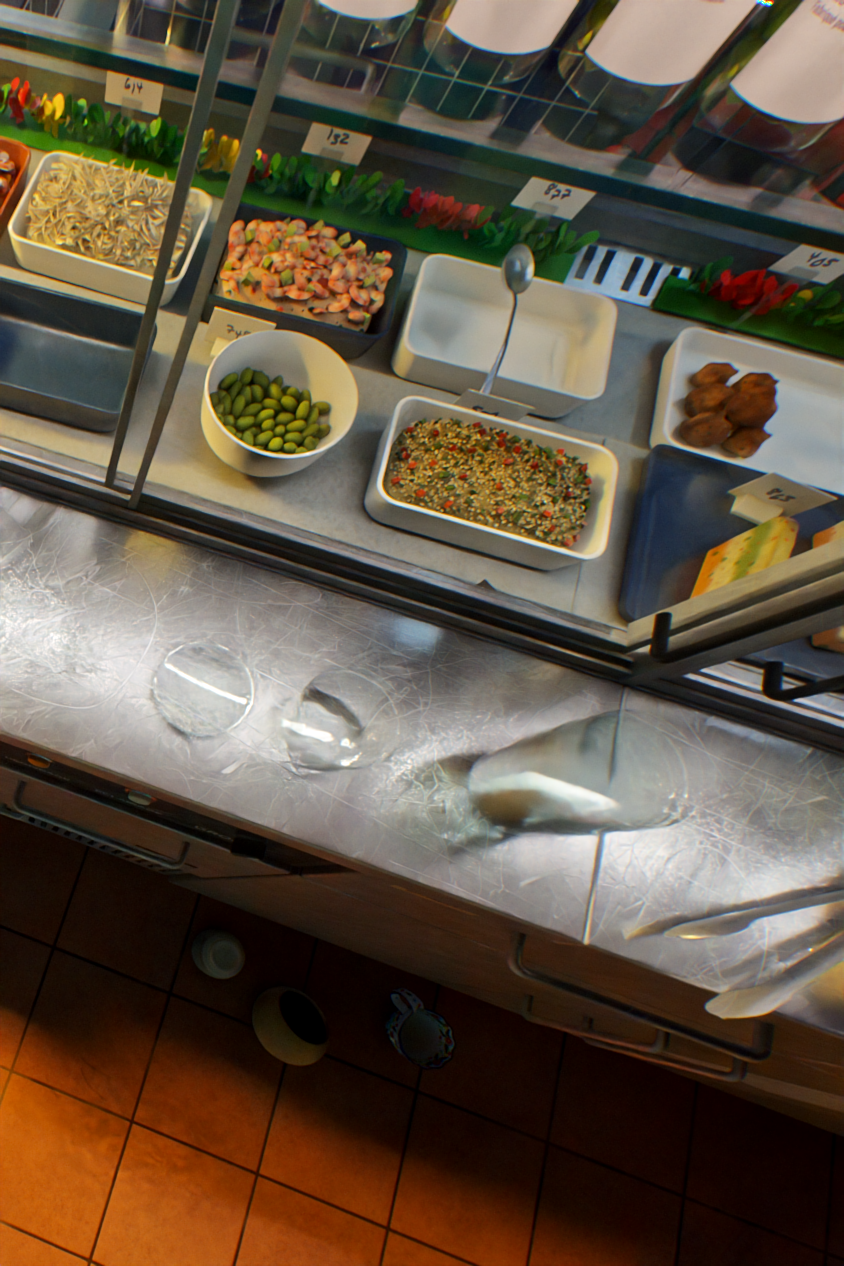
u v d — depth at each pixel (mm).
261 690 560
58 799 834
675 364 733
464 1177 1295
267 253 754
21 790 798
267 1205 1289
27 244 775
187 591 583
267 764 544
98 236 766
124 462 703
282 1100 1334
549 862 521
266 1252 1270
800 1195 1278
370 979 1388
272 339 662
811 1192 1279
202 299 379
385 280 747
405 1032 1353
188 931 1417
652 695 553
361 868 537
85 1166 1311
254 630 573
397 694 557
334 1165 1304
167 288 763
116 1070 1353
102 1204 1295
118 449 540
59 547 596
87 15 1443
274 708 556
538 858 522
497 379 721
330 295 743
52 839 1470
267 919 1421
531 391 721
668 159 1254
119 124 810
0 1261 1274
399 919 747
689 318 783
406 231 811
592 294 740
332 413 669
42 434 713
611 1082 1332
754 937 505
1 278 709
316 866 691
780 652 633
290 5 254
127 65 338
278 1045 1239
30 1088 1348
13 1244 1281
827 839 522
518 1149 1306
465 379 735
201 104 303
